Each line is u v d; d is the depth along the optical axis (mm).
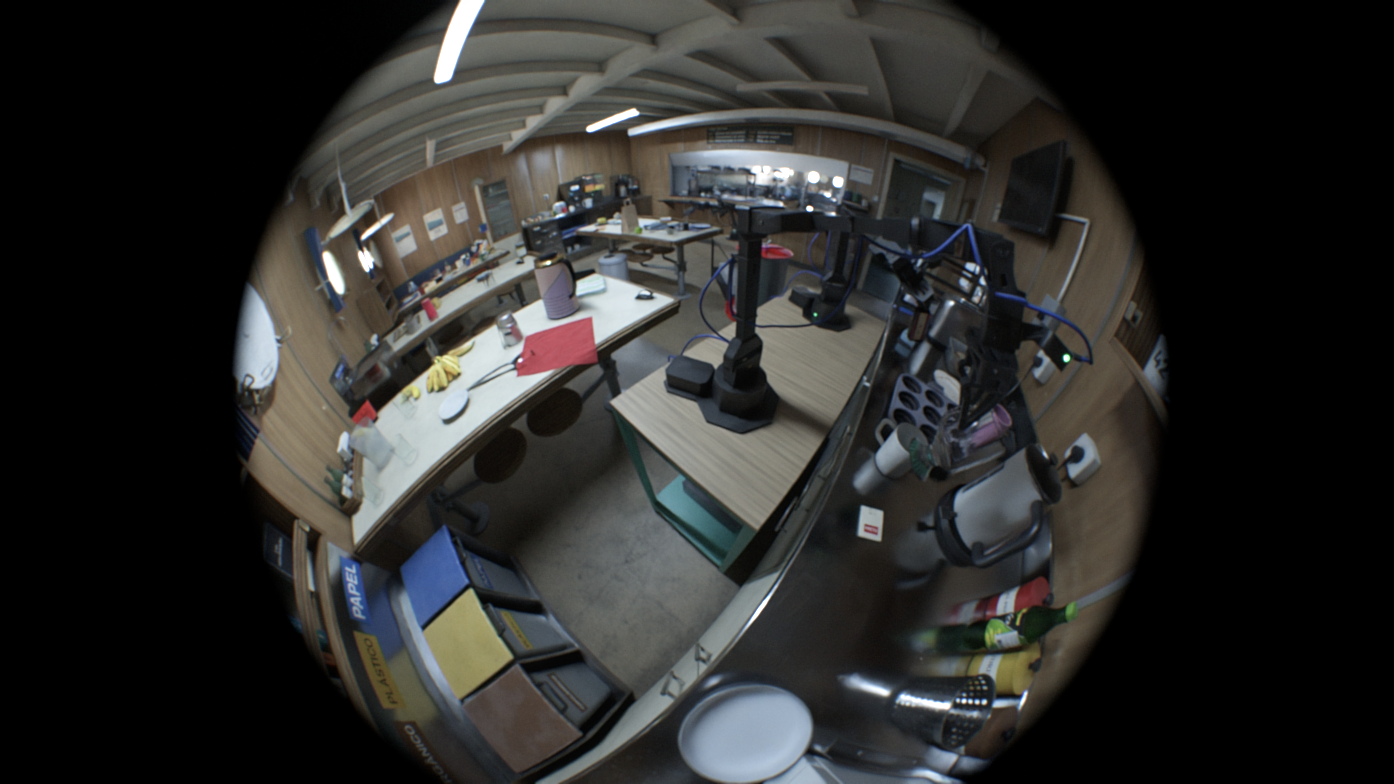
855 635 253
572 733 254
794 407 653
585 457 1476
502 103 905
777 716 177
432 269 2436
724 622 626
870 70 699
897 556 329
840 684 201
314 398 333
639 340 2280
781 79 1287
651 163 3932
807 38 557
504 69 521
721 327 2419
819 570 334
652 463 1464
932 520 361
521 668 366
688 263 3675
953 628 208
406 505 483
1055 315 92
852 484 434
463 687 249
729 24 475
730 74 1148
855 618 272
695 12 423
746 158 3016
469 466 1362
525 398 794
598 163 3664
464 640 364
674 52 716
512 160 2507
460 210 2353
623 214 2221
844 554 347
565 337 1024
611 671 710
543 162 2918
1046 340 116
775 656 249
